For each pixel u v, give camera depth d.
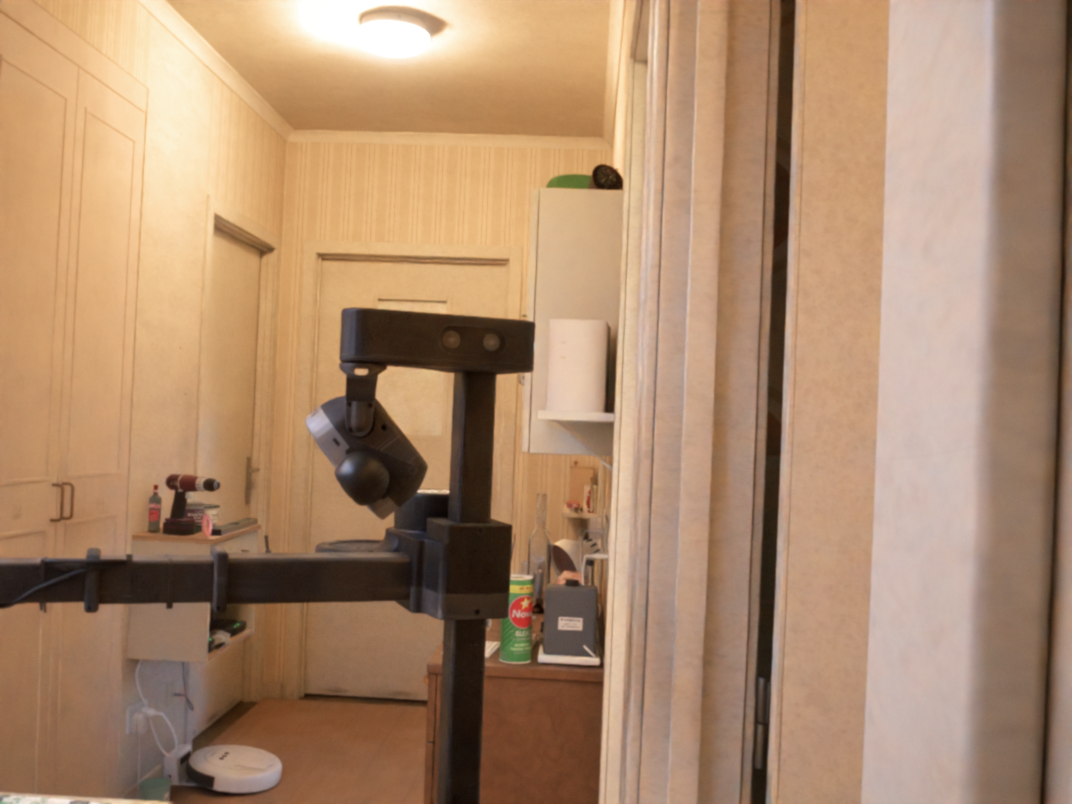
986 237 0.154
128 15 3.218
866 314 1.007
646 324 1.083
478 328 1.031
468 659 1.107
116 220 3.210
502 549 1.100
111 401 3.229
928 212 0.180
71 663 3.027
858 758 1.001
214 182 4.029
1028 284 0.152
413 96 4.321
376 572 1.105
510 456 4.864
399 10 3.402
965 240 0.161
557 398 2.234
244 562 1.056
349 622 4.958
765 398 1.074
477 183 4.901
